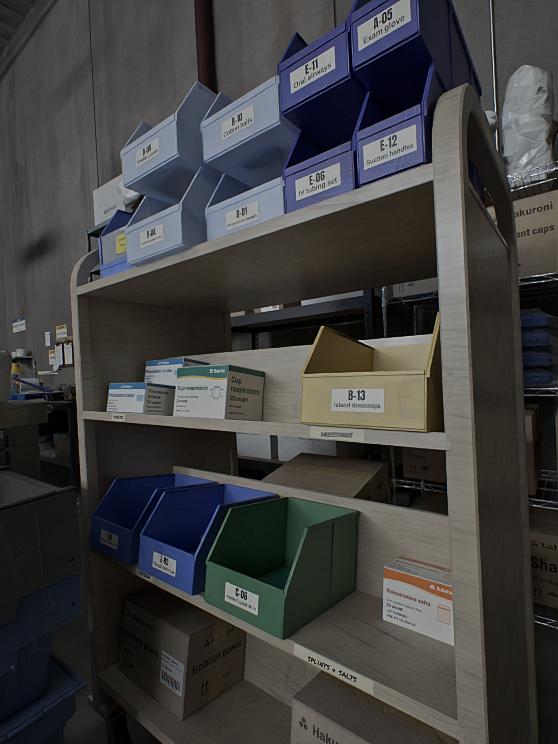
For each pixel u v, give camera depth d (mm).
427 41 524
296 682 1016
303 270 931
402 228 671
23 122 5502
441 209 490
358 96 626
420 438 517
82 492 1108
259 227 675
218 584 766
